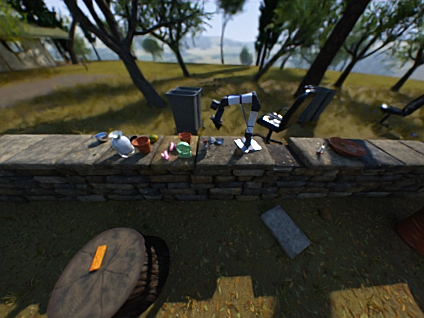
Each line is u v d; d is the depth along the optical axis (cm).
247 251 109.8
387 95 623.0
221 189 128.7
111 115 294.8
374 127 309.1
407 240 116.2
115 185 115.8
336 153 111.9
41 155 93.8
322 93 250.7
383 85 1000.3
